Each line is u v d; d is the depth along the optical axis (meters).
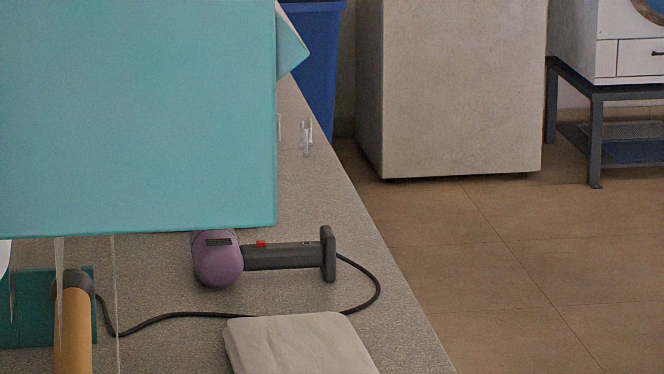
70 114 0.694
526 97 5.935
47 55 0.685
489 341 4.554
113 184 0.707
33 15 0.679
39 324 2.220
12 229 0.706
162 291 2.436
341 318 2.210
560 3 6.228
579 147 6.206
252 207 0.720
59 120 0.694
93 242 2.652
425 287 4.965
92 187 0.706
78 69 0.689
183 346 2.232
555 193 5.885
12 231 0.706
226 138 0.708
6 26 0.679
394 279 2.483
